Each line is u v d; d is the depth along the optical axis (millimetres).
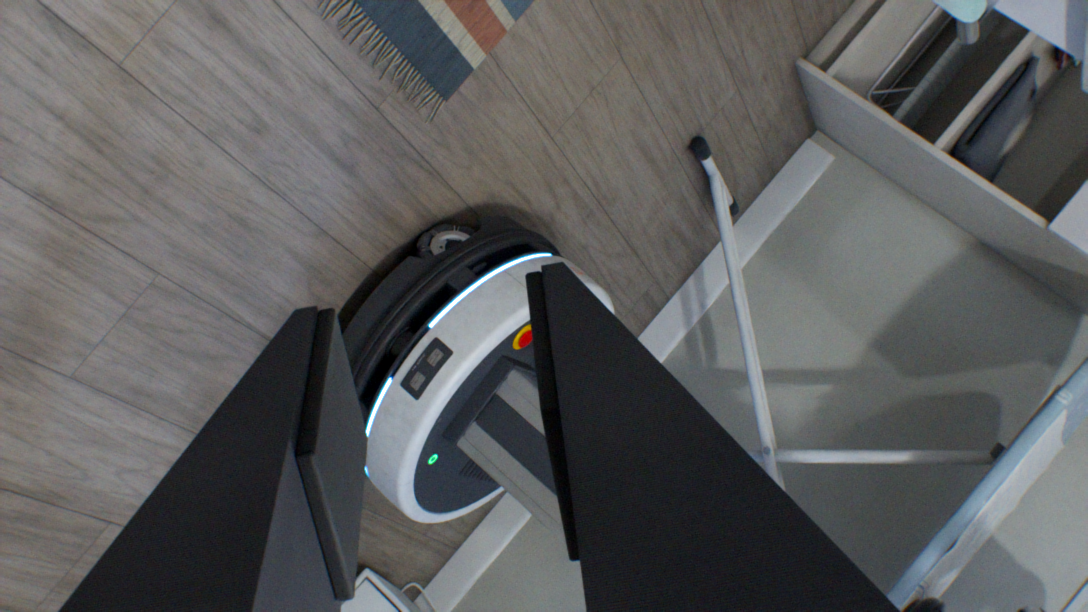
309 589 144
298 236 2342
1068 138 3420
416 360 2453
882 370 3405
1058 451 3059
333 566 154
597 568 118
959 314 3389
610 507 125
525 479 2441
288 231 2315
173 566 129
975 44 3477
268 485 139
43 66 1766
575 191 2917
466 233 2604
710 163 3222
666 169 3152
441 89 2375
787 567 114
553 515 2415
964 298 3396
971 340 3364
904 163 3333
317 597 148
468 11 2302
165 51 1895
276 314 2427
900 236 3485
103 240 2022
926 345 3391
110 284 2087
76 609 126
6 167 1819
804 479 3385
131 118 1922
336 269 2475
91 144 1899
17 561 2320
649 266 3390
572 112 2725
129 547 133
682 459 130
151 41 1867
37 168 1857
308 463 149
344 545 156
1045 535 3193
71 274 2017
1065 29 1636
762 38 3108
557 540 3520
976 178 3094
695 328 3571
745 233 3591
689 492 125
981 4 1571
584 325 159
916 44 3513
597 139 2855
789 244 3562
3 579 2321
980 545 3063
